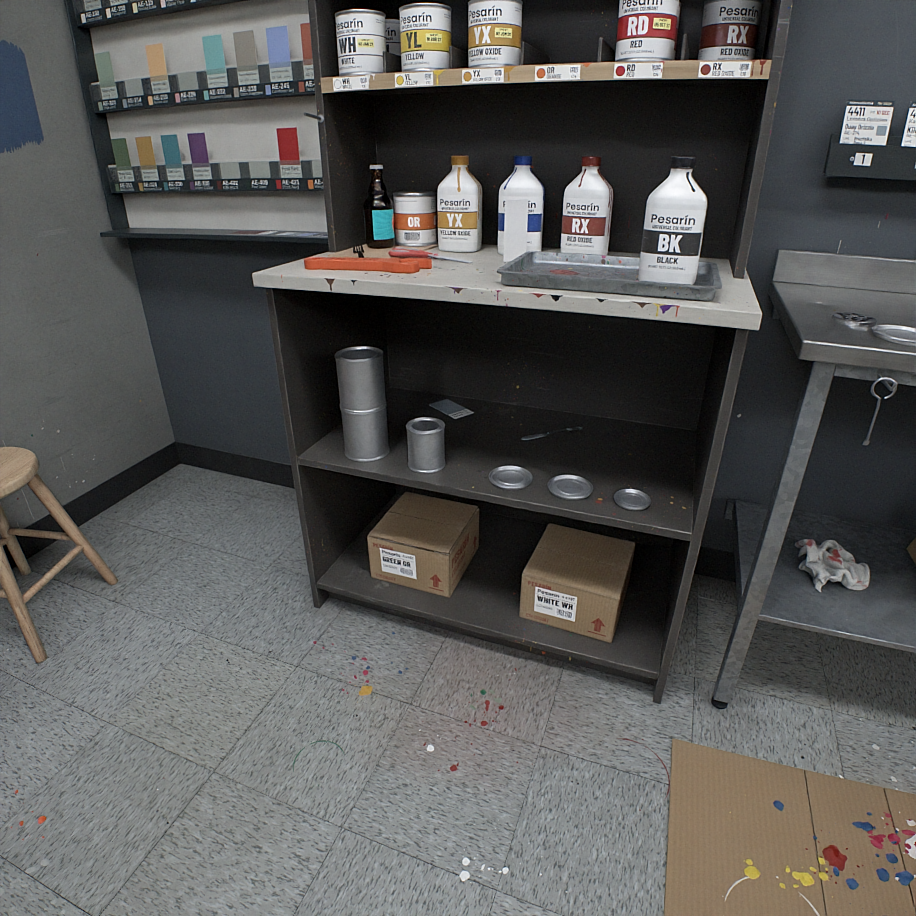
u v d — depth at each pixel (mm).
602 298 946
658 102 1212
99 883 961
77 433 1886
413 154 1449
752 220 1049
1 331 1600
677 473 1299
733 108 1168
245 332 1928
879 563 1294
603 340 1483
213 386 2090
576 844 1033
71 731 1236
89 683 1355
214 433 2194
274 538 1885
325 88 1219
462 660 1430
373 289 1087
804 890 941
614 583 1337
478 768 1173
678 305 907
